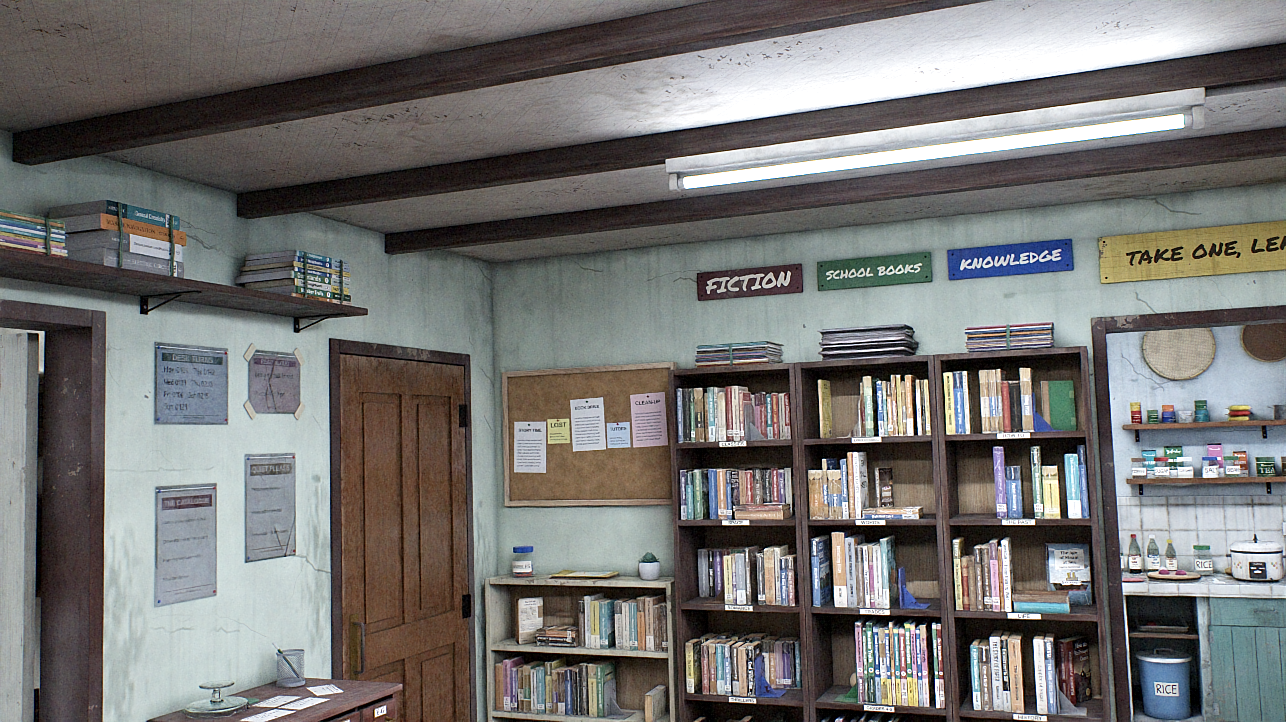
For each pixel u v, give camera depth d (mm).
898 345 3838
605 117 2700
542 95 2516
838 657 4096
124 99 2454
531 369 4666
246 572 3309
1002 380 3756
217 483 3223
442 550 4279
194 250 3195
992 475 3931
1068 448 3842
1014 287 3950
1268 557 6105
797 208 3495
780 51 2279
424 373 4230
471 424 4519
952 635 3674
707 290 4375
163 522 3027
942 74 2456
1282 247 3626
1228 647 6037
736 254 4354
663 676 4350
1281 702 5926
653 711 4182
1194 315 3716
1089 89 2459
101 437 2847
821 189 3445
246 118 2401
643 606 4231
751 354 4023
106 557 2852
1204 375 6658
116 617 2869
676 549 4061
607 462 4490
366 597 3826
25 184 2699
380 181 3168
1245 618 6016
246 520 3322
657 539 4403
